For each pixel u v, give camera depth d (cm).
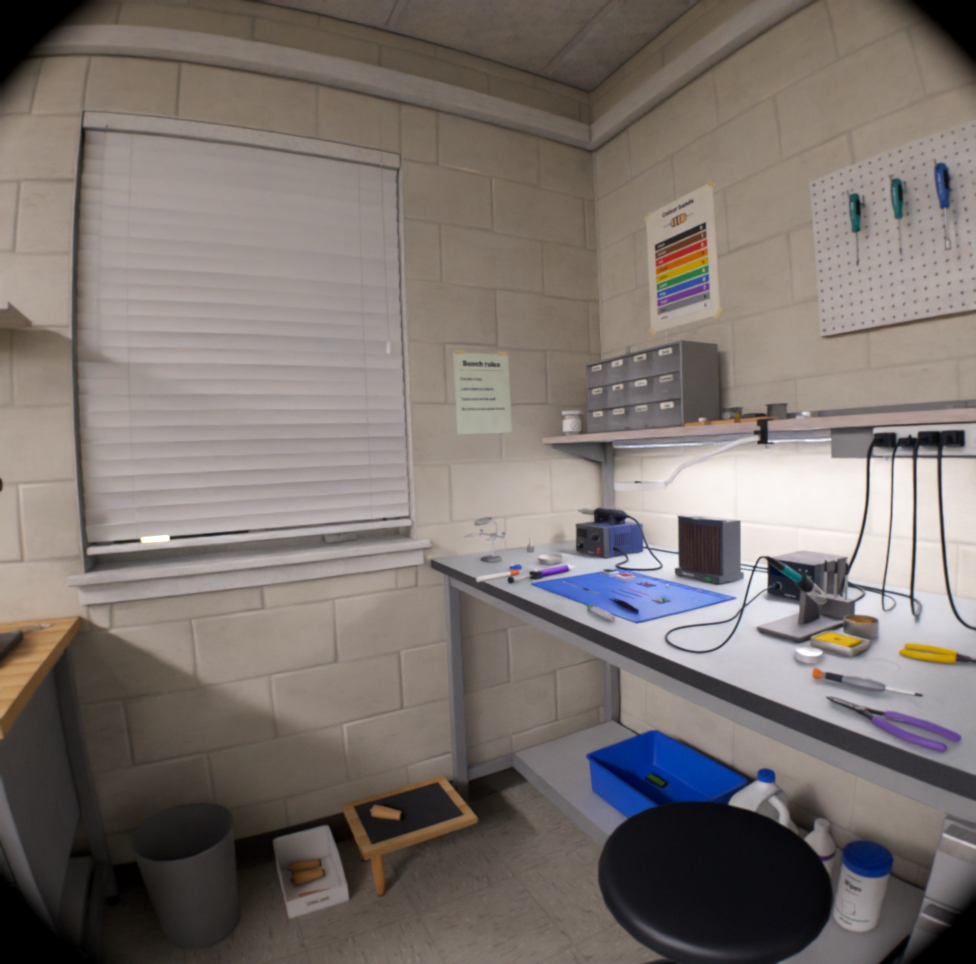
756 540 158.4
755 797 127.5
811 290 138.1
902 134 112.3
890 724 60.3
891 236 116.3
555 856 161.6
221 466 156.1
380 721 176.8
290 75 155.5
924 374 115.2
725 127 156.2
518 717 201.6
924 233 109.8
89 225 136.4
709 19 155.5
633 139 191.2
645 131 185.6
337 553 165.6
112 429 141.4
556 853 162.9
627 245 198.7
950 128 100.6
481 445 191.5
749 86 146.9
